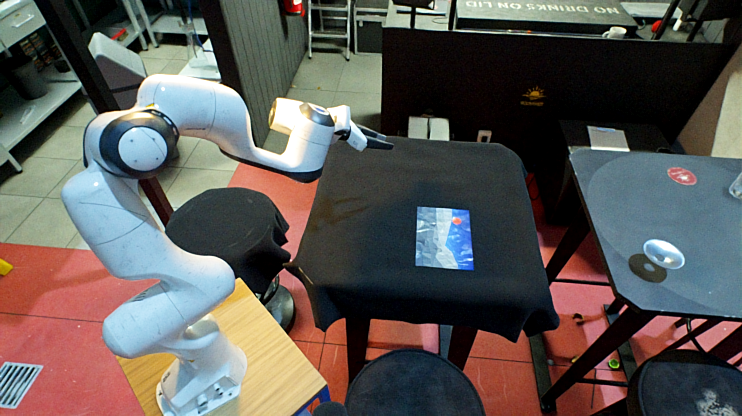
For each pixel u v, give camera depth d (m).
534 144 2.824
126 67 2.518
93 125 0.667
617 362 2.021
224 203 1.659
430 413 1.125
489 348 2.076
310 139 0.925
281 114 0.953
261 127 3.117
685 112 2.542
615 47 2.292
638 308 1.099
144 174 0.645
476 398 1.167
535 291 1.113
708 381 1.193
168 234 1.556
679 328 2.163
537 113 2.644
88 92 1.622
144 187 2.007
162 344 0.778
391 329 2.142
